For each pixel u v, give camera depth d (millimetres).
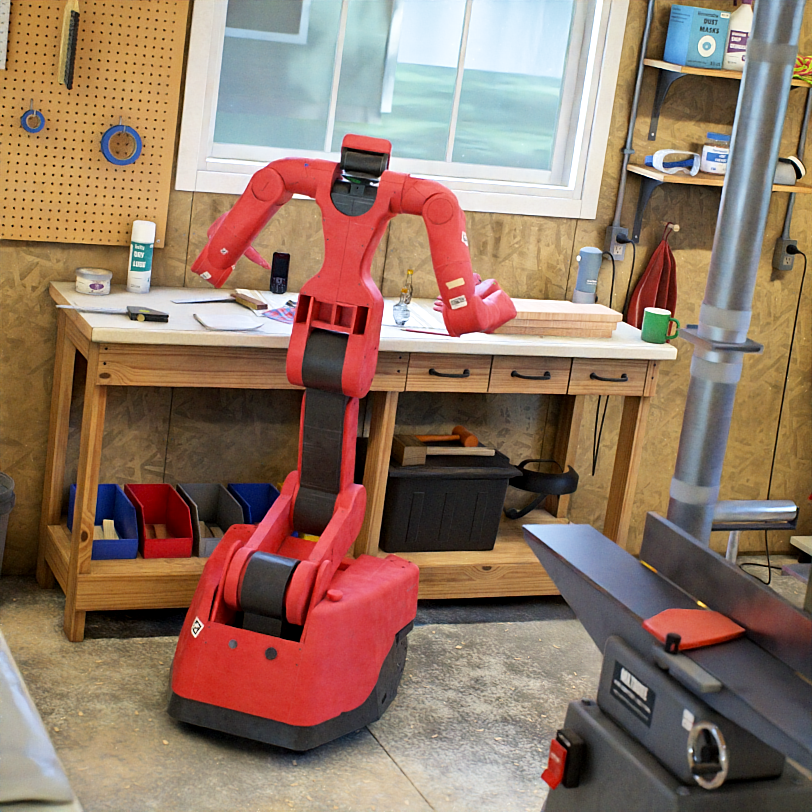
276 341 4672
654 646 3120
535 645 5151
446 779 4234
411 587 4543
